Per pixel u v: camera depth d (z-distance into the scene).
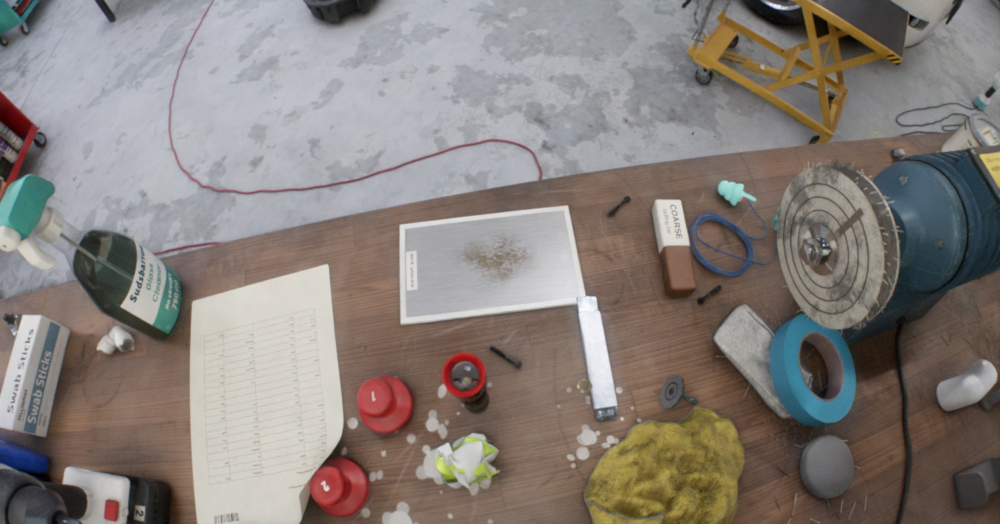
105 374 0.483
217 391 0.482
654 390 0.492
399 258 0.561
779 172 0.626
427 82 2.015
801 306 0.427
